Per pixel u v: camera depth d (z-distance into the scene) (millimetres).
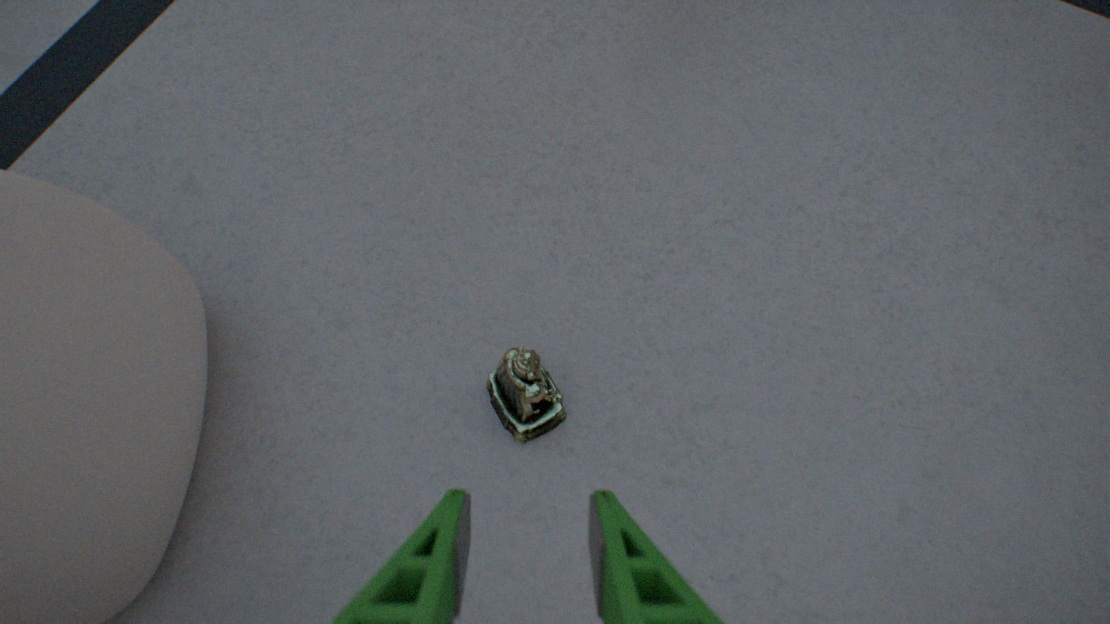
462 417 290
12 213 200
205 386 273
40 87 358
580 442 286
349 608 106
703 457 284
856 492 278
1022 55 369
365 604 108
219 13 378
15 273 194
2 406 184
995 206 331
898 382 297
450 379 297
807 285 315
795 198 333
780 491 279
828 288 314
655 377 297
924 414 291
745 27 375
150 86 358
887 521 274
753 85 359
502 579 265
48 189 216
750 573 266
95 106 353
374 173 337
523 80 360
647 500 277
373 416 290
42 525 194
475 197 332
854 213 329
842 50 369
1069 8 382
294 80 360
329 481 280
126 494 222
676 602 113
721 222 327
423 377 297
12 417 186
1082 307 311
